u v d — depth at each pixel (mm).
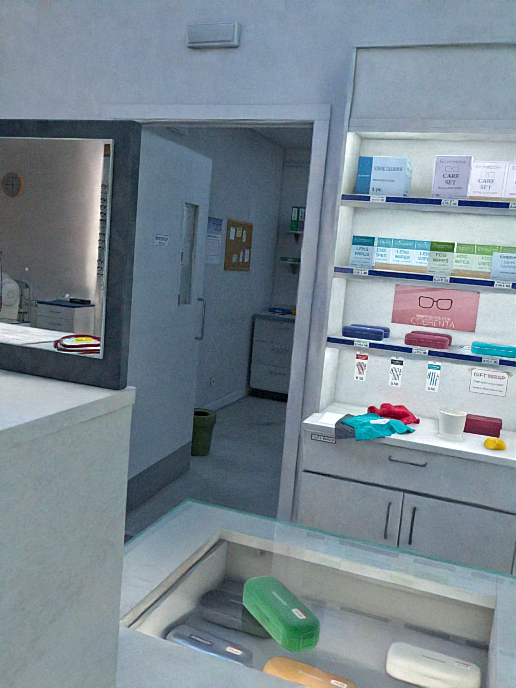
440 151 2546
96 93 3091
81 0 3068
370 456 2356
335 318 2632
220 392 6169
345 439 2384
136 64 2998
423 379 2660
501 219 2491
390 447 2326
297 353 2846
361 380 2705
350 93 2405
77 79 3120
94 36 3063
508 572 2222
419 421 2538
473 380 2588
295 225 6816
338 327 2706
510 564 2217
